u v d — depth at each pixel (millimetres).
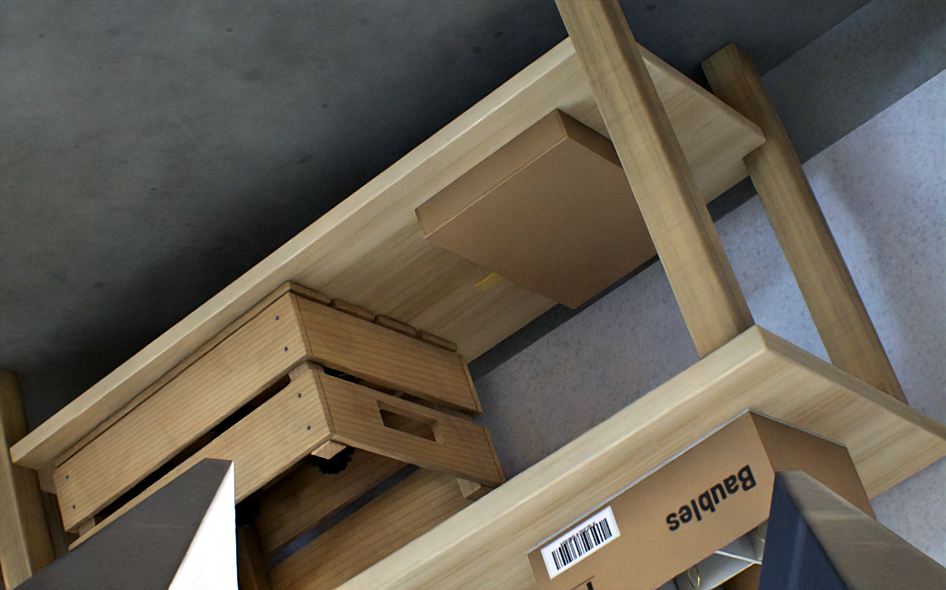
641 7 1924
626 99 1696
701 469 1624
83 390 2194
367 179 2026
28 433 2085
